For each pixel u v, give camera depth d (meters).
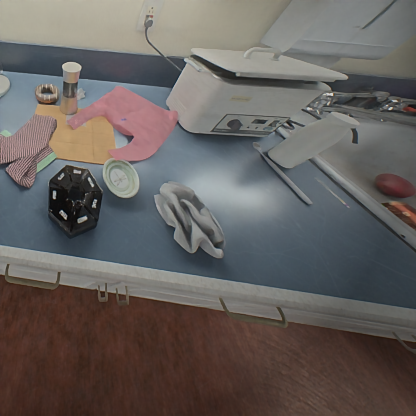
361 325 0.493
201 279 0.288
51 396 0.604
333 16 0.468
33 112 0.592
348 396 0.634
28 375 0.632
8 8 0.645
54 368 0.646
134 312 0.762
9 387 0.612
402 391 0.647
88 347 0.686
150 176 0.429
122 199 0.382
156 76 0.738
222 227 0.350
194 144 0.518
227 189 0.413
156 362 0.668
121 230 0.337
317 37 0.504
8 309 0.750
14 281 0.353
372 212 0.386
